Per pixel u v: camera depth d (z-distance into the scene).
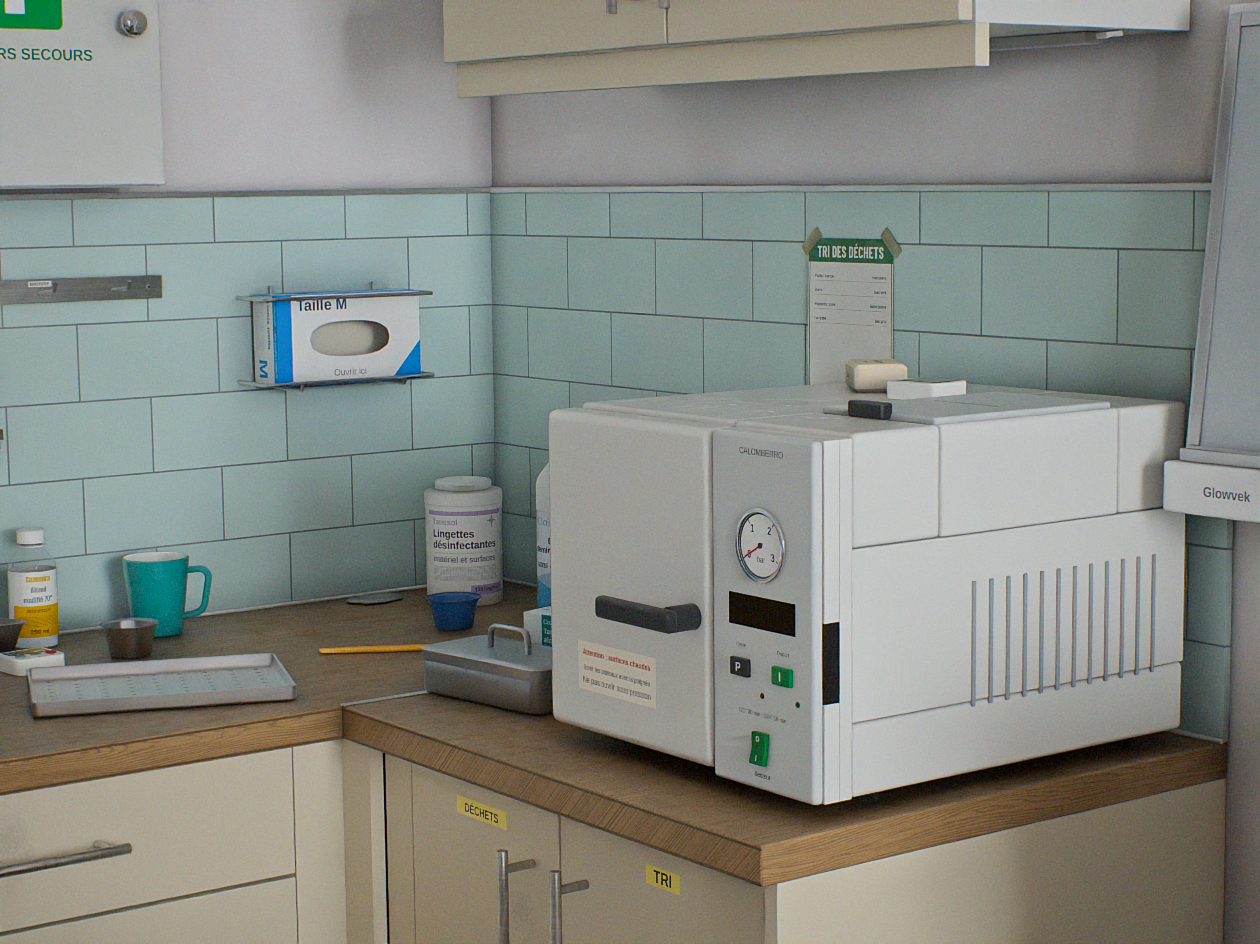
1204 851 2.474
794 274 2.951
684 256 3.123
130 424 3.177
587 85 2.770
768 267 2.990
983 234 2.687
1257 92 2.325
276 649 3.026
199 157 3.212
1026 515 2.310
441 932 2.642
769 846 2.120
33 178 2.932
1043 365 2.630
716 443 2.254
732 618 2.256
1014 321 2.660
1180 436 2.431
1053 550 2.337
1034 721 2.343
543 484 3.072
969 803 2.262
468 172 3.464
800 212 2.933
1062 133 2.595
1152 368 2.506
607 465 2.397
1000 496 2.287
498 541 3.327
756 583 2.224
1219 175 2.356
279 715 2.652
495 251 3.476
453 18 2.947
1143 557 2.415
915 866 2.231
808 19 2.425
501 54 2.870
